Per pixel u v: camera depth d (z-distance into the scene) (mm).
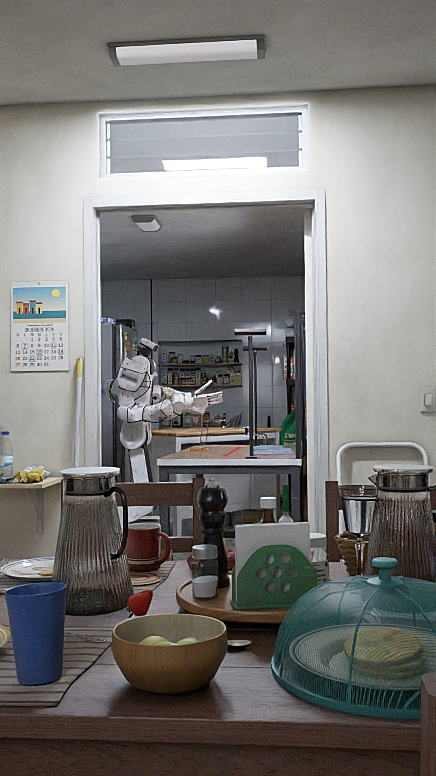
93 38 3029
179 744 900
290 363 7818
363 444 3477
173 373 8956
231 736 838
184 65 3277
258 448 4382
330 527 1930
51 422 3637
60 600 956
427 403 3461
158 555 1596
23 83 3444
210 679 925
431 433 3471
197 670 895
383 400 3494
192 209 3654
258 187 3569
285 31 2987
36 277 3659
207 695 910
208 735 841
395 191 3510
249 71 3342
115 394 4748
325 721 833
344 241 3526
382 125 3522
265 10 2827
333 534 1927
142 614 1232
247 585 1176
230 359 8707
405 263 3498
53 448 3633
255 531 1202
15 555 3639
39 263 3659
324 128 3547
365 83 3479
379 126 3523
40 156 3671
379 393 3496
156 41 3049
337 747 828
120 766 906
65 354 3633
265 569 1182
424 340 3483
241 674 980
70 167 3656
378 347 3501
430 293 3485
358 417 3503
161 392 4858
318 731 830
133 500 2055
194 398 4359
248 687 935
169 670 884
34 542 3632
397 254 3503
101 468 1342
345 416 3508
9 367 3662
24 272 3665
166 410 4368
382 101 3524
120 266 7978
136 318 8818
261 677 968
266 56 3200
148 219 5846
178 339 8767
